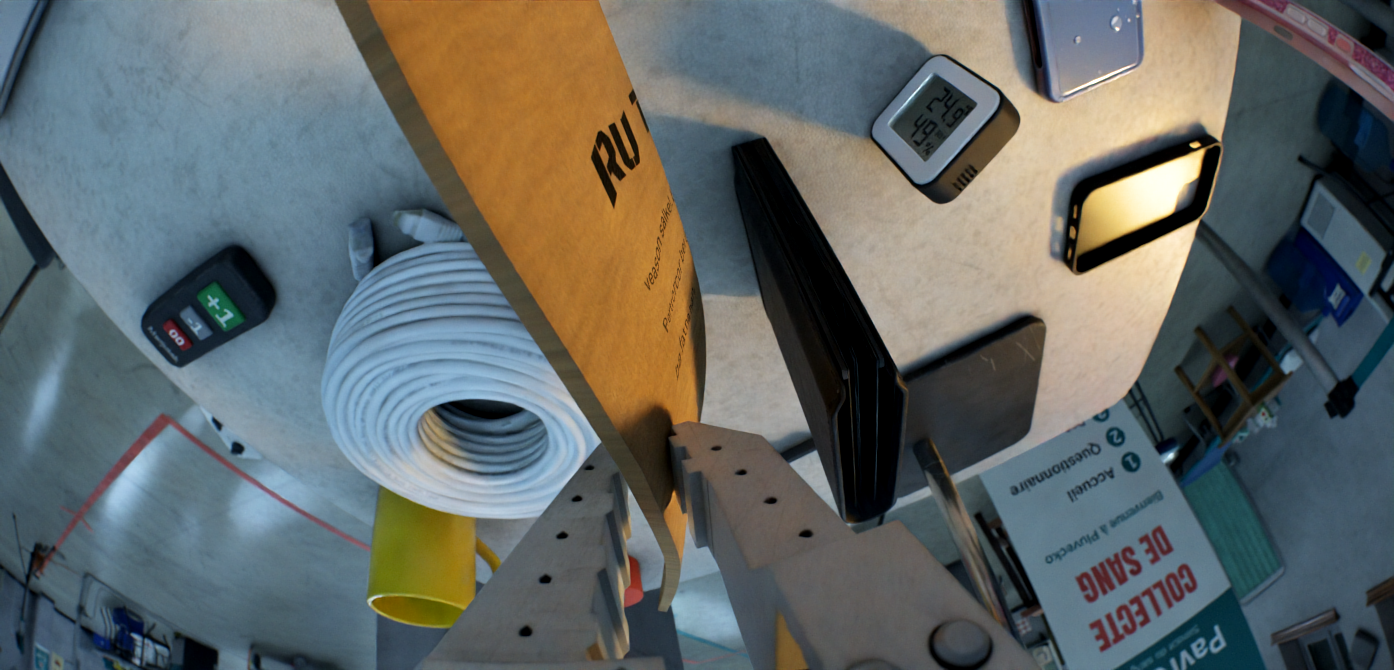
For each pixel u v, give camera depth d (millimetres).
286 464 290
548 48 70
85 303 665
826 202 249
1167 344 2161
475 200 53
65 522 1211
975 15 191
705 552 513
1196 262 1716
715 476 89
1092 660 1070
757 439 101
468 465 256
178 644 2917
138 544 1527
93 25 65
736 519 77
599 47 88
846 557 55
